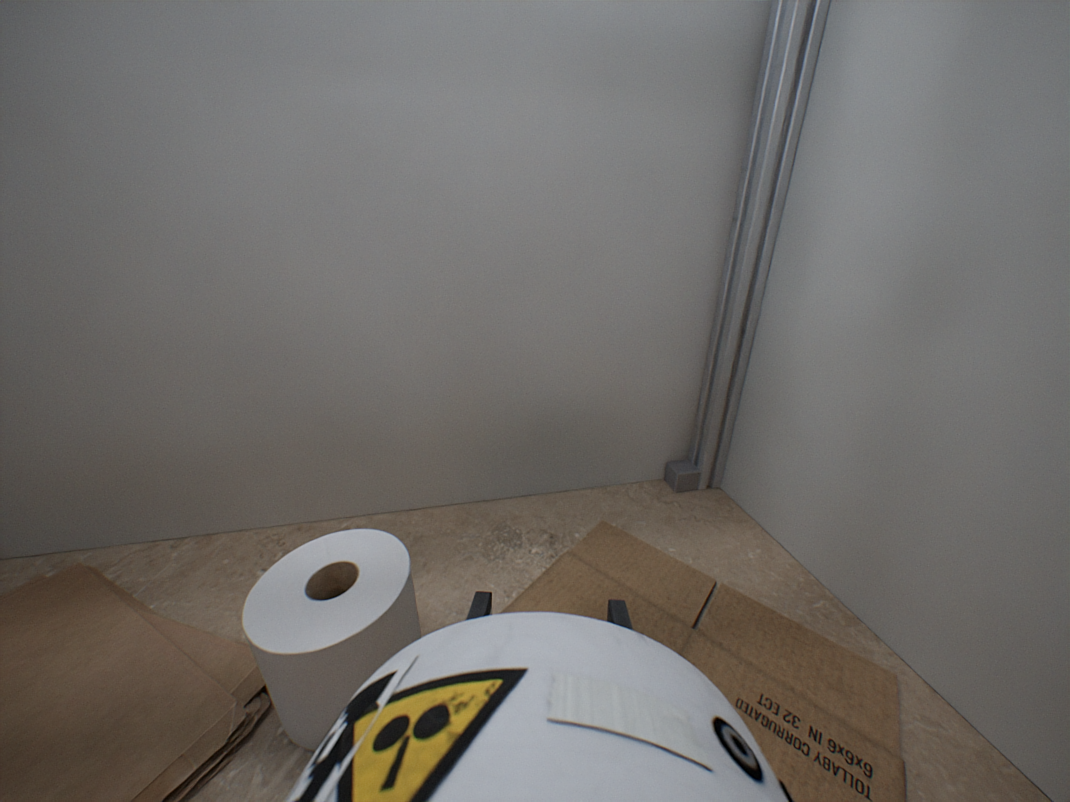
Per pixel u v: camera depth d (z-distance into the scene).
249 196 0.388
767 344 0.509
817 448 0.447
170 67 0.342
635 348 0.543
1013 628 0.293
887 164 0.356
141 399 0.436
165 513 0.490
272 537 0.510
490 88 0.396
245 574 0.455
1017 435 0.284
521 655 0.059
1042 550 0.276
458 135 0.406
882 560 0.384
